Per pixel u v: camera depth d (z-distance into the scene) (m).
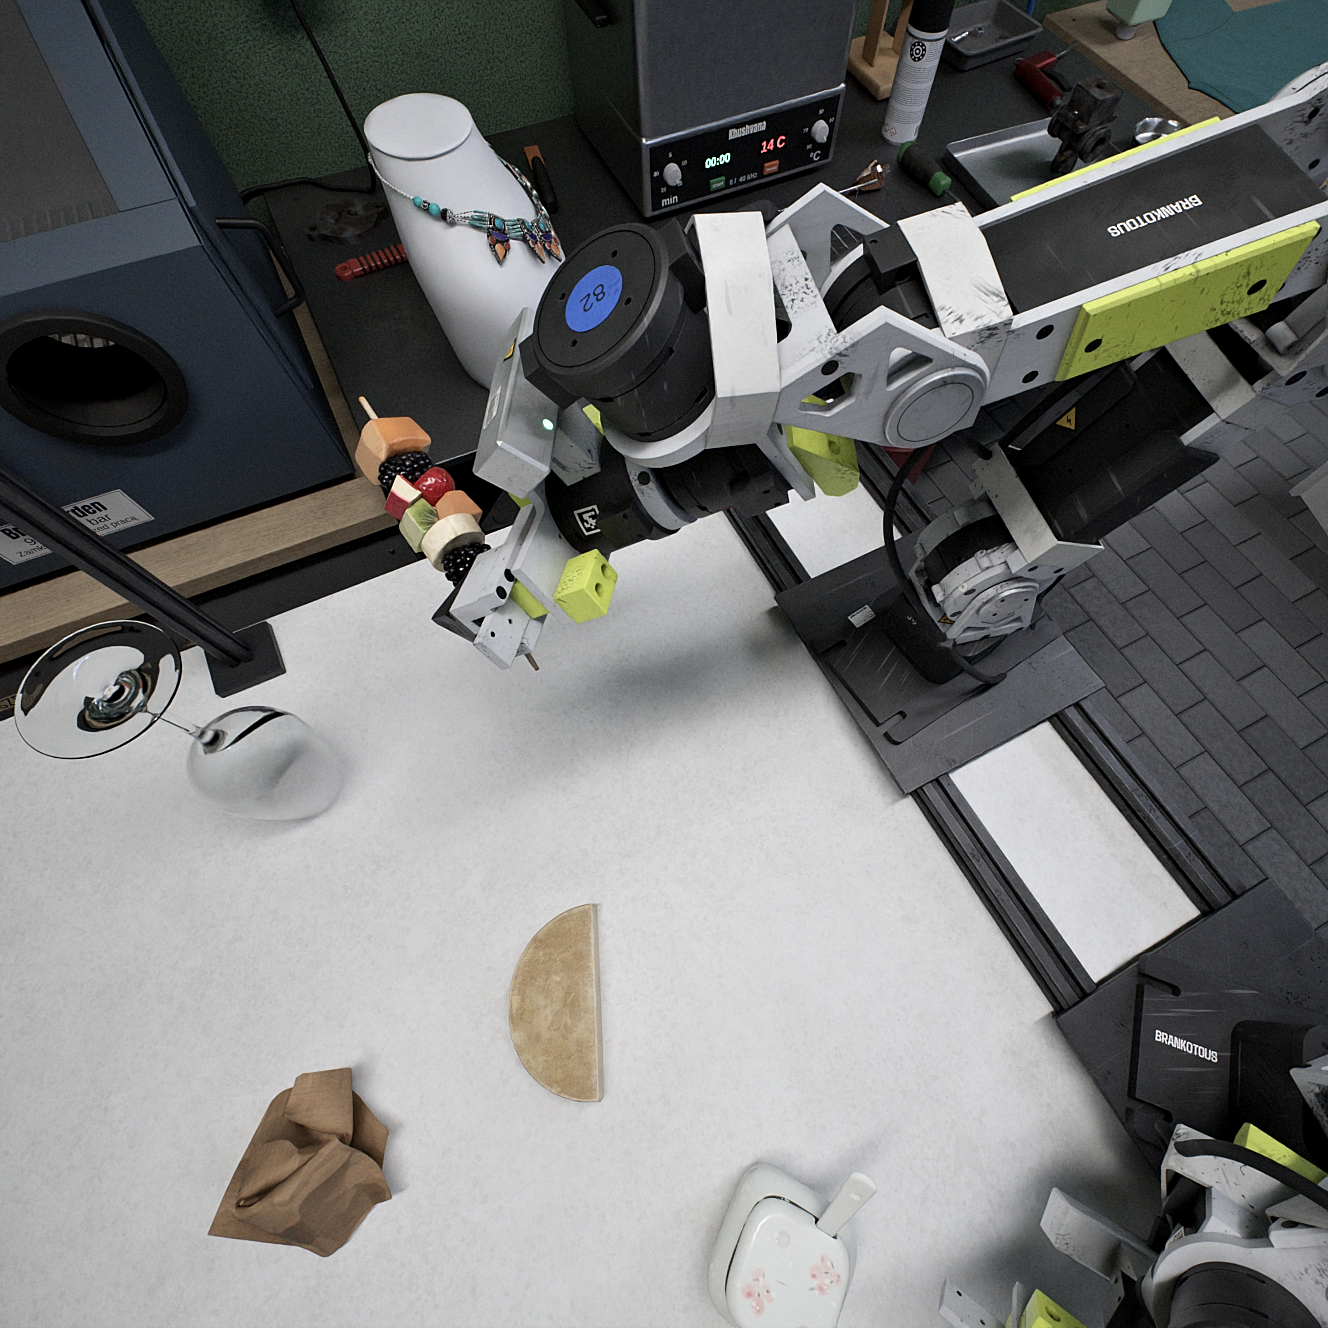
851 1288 0.479
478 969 0.556
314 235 0.963
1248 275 0.260
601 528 0.332
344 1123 0.480
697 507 0.328
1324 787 1.580
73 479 0.731
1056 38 1.237
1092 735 0.619
